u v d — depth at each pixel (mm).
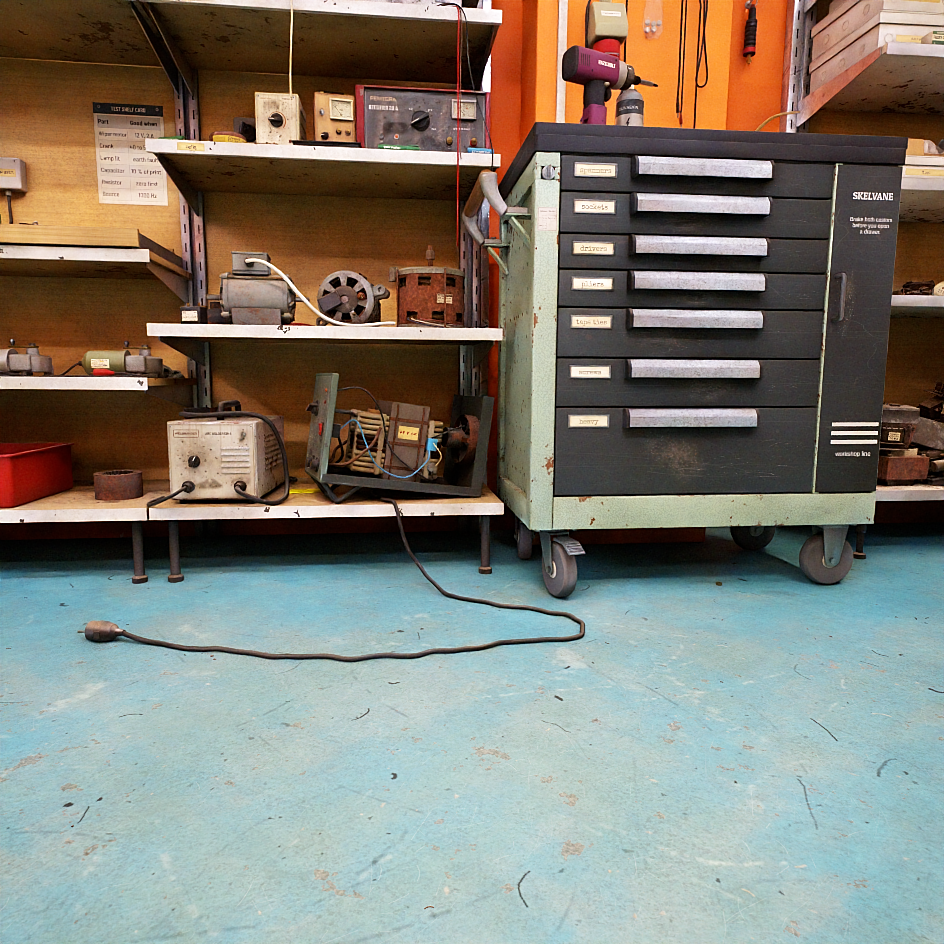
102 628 1254
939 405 2141
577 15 1847
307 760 876
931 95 2020
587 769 859
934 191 1846
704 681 1113
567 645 1259
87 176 1935
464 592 1570
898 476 1893
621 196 1425
